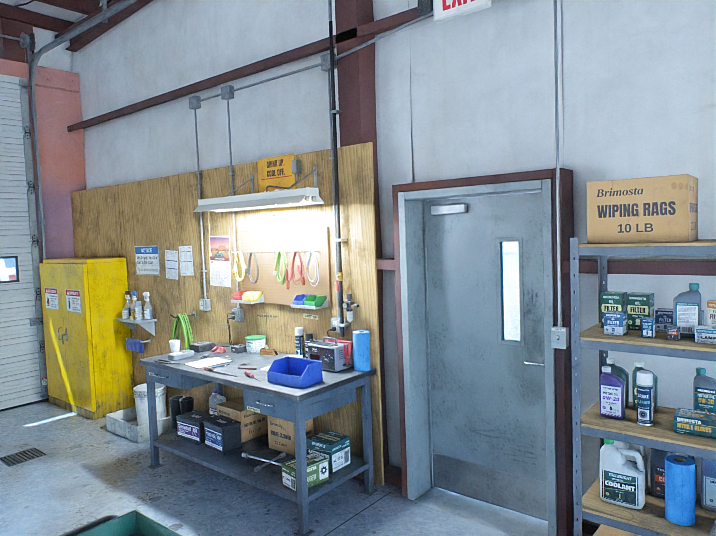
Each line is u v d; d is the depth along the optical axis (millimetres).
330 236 4028
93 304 5649
